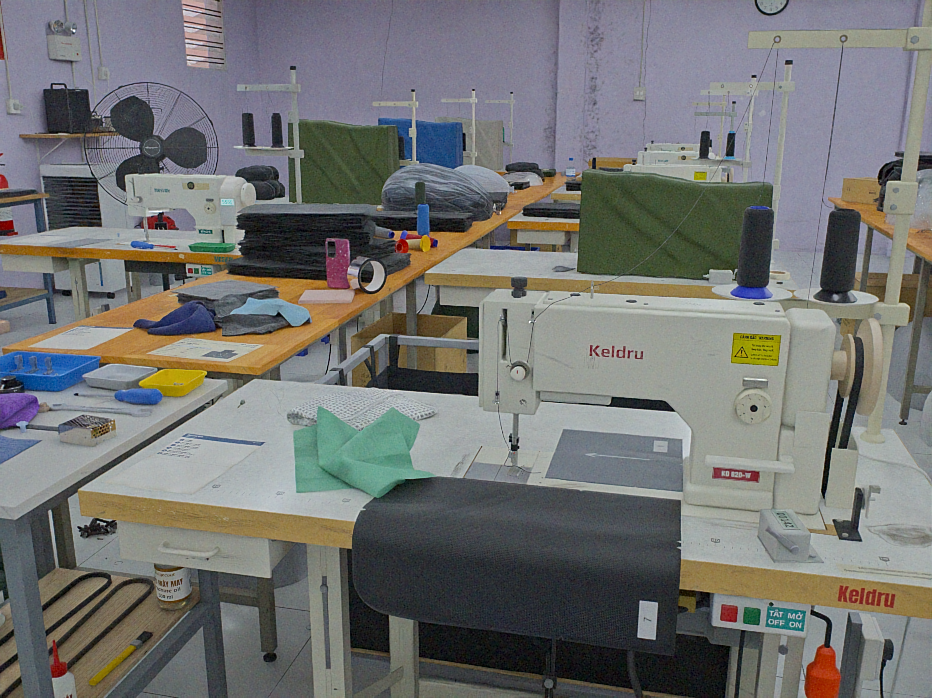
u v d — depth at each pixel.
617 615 1.075
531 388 1.229
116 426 1.496
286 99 9.080
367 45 8.743
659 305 1.173
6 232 5.549
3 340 4.998
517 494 1.233
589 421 1.532
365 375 3.783
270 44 8.967
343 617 1.309
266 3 8.866
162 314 2.314
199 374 1.728
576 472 1.310
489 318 1.216
